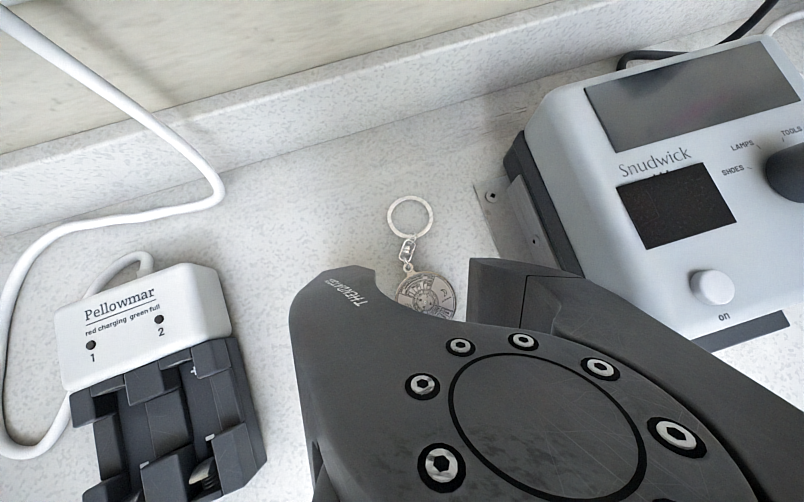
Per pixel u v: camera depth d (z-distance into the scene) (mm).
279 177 196
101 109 141
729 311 109
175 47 126
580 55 202
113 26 112
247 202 192
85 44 115
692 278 111
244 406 154
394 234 187
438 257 184
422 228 188
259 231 188
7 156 144
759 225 116
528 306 89
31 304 178
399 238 187
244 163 194
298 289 180
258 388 167
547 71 207
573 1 166
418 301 173
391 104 187
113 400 151
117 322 145
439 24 157
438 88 187
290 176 196
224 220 190
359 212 191
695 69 131
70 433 162
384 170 197
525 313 91
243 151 183
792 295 110
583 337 56
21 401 166
